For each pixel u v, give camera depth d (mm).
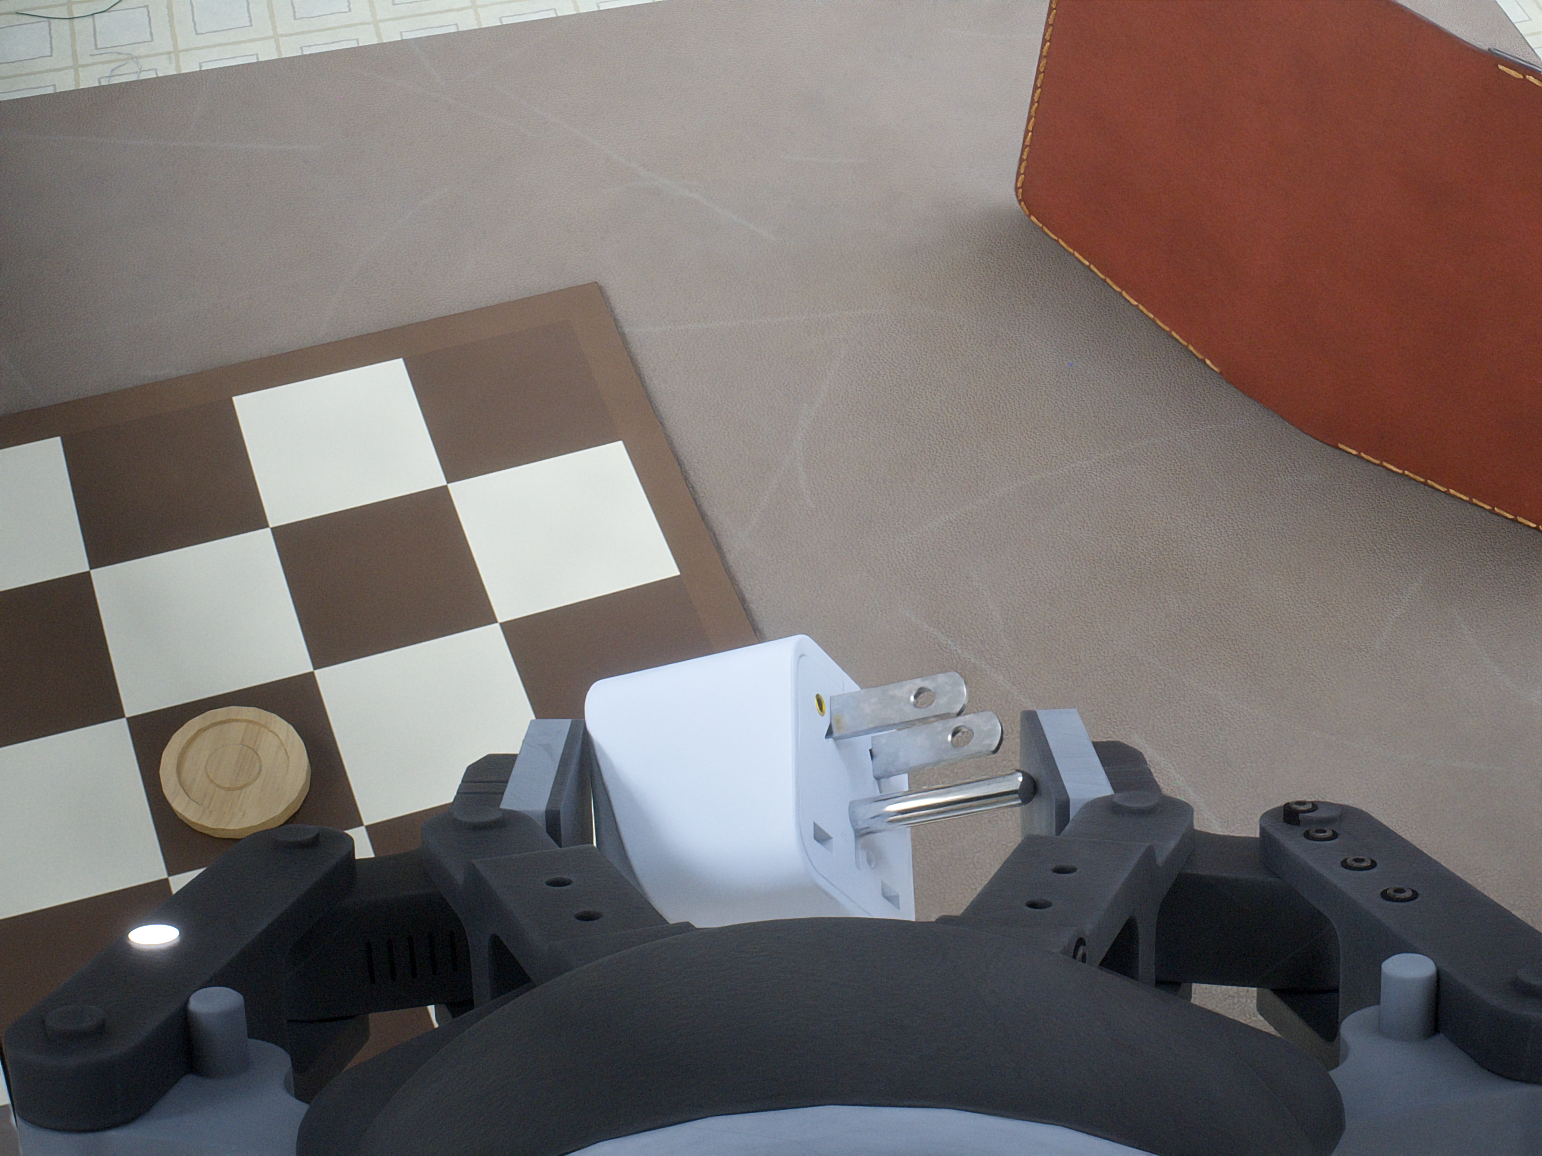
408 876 215
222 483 493
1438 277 496
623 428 524
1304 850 217
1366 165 487
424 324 538
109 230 547
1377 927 198
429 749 451
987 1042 126
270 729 441
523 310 546
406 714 456
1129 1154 116
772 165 599
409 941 210
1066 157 569
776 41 636
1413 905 201
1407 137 474
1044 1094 120
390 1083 161
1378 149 482
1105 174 560
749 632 486
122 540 477
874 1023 126
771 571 502
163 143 572
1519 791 483
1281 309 533
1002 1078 121
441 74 607
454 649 471
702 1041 124
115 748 437
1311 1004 217
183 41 1550
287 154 576
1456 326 504
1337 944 220
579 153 592
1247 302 541
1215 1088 134
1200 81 514
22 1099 158
